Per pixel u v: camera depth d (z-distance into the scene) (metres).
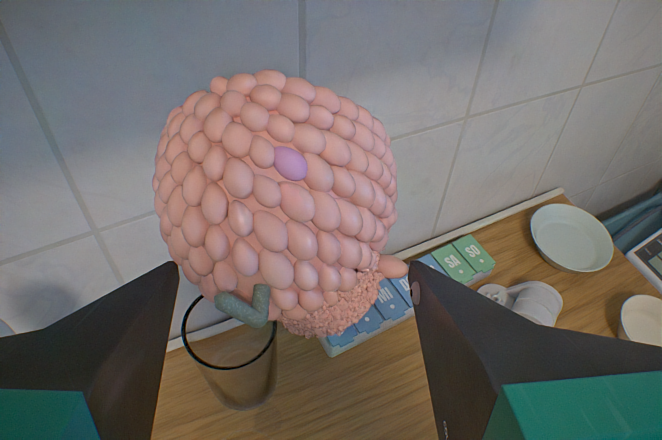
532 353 0.081
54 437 0.059
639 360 0.080
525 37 0.363
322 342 0.421
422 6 0.298
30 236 0.281
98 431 0.071
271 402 0.393
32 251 0.290
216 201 0.099
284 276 0.102
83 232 0.300
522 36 0.361
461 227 0.524
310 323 0.130
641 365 0.079
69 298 0.334
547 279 0.487
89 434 0.067
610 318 0.458
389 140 0.127
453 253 0.474
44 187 0.263
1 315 0.313
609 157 0.603
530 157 0.502
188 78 0.260
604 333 0.446
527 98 0.423
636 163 0.668
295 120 0.104
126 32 0.225
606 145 0.573
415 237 0.506
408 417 0.389
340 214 0.104
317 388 0.403
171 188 0.108
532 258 0.505
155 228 0.328
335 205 0.103
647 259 0.634
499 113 0.419
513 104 0.420
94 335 0.083
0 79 0.210
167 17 0.230
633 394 0.070
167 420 0.377
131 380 0.087
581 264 0.497
